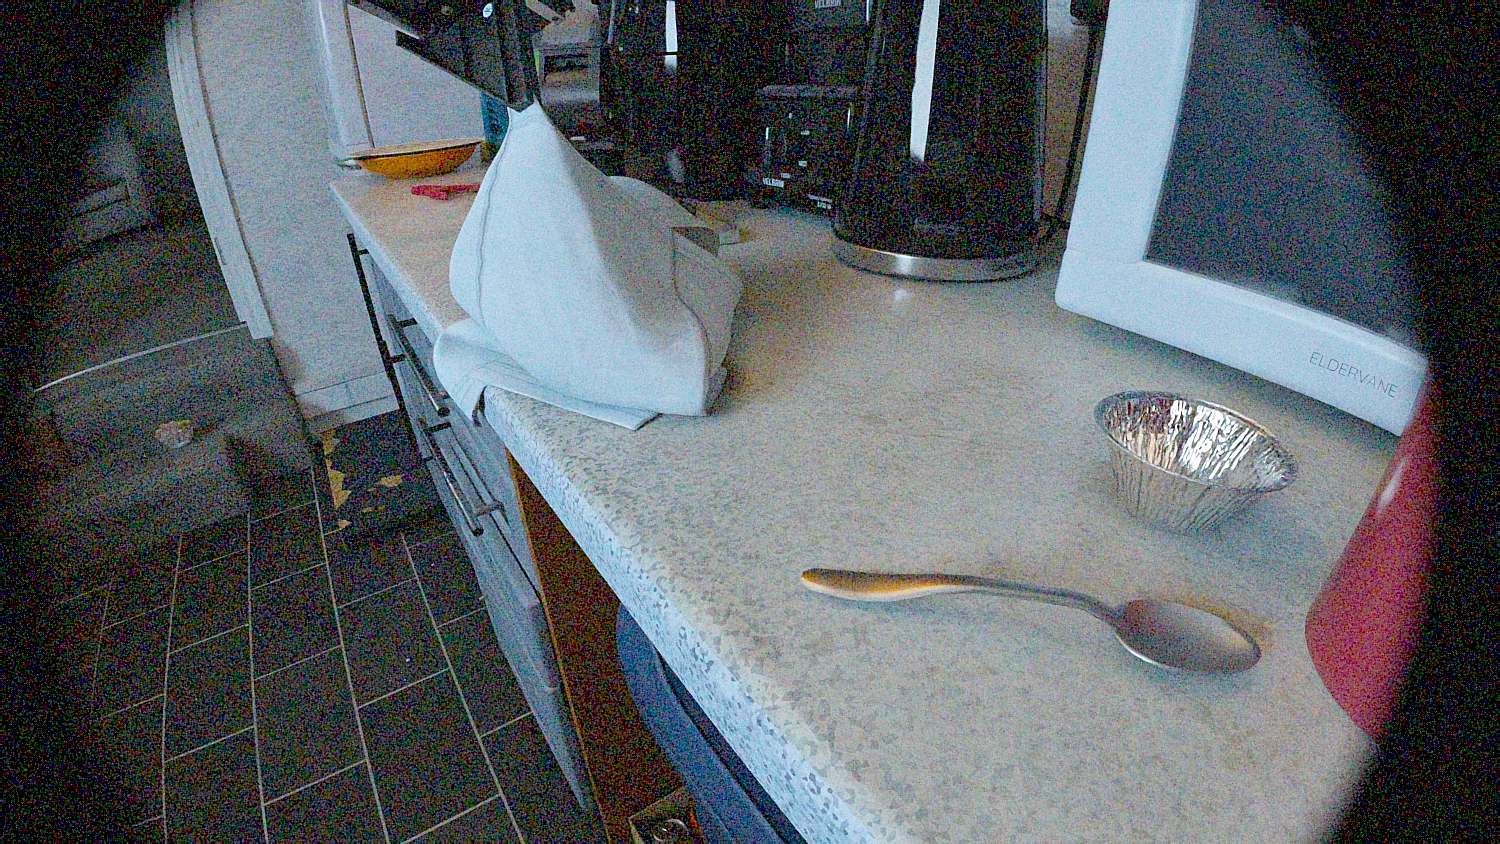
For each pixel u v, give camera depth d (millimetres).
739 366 343
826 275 489
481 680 1253
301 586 1483
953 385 318
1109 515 224
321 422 2069
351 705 1191
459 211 773
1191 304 306
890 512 229
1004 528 220
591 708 746
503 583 757
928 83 409
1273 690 155
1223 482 224
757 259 533
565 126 540
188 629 1346
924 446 268
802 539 217
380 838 965
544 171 280
